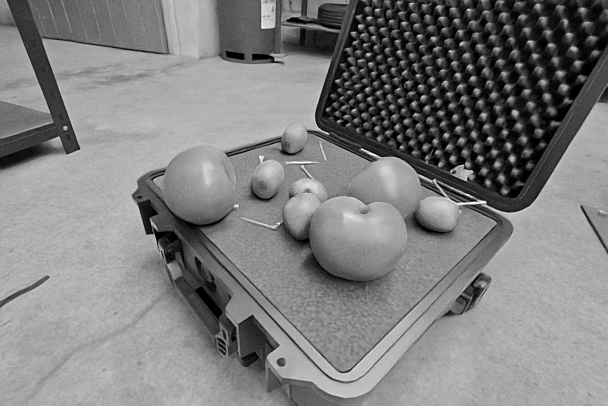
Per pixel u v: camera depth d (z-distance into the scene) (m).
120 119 0.960
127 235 0.546
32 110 0.760
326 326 0.270
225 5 1.581
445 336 0.429
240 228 0.367
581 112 0.367
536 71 0.396
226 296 0.313
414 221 0.403
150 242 0.536
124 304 0.433
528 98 0.412
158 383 0.353
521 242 0.609
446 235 0.384
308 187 0.369
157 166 0.746
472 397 0.366
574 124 0.372
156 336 0.399
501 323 0.452
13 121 0.701
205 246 0.335
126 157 0.770
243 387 0.356
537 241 0.615
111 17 1.698
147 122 0.956
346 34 0.570
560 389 0.381
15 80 1.194
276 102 1.204
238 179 0.456
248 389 0.355
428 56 0.490
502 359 0.407
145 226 0.414
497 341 0.428
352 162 0.527
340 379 0.231
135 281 0.466
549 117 0.397
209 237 0.351
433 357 0.402
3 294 0.432
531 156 0.416
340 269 0.282
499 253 0.578
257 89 1.328
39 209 0.585
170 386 0.352
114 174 0.703
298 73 1.617
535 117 0.402
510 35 0.422
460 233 0.389
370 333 0.267
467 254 0.363
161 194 0.410
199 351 0.387
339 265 0.280
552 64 0.387
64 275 0.466
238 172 0.472
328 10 1.804
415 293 0.306
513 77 0.426
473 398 0.365
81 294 0.441
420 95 0.510
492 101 0.436
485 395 0.368
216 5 1.723
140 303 0.436
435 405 0.356
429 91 0.501
